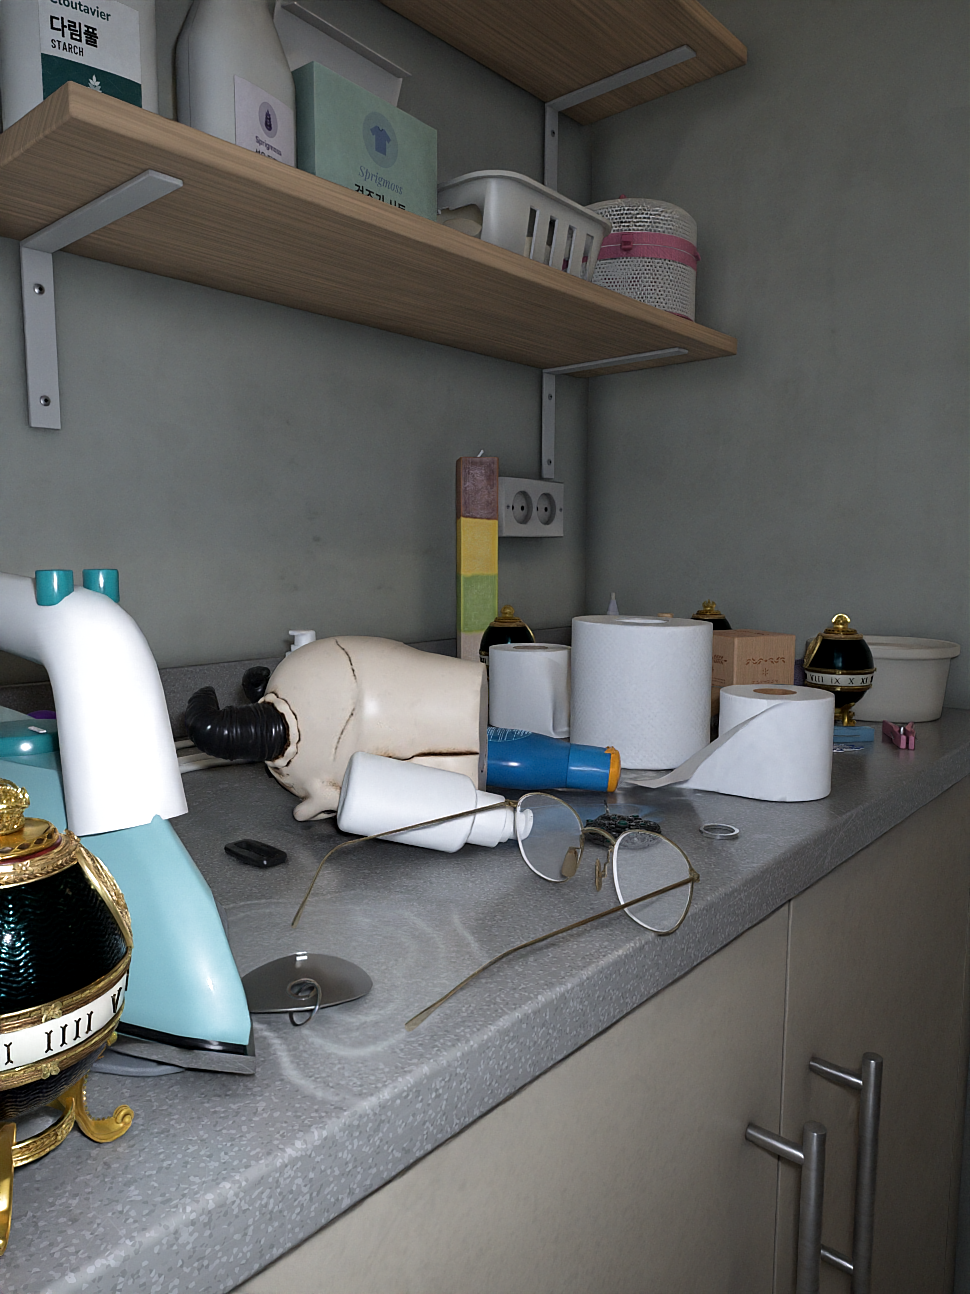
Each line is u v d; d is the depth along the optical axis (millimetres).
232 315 787
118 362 714
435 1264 320
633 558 1163
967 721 845
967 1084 944
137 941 273
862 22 926
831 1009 610
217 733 473
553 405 1123
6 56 536
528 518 1073
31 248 653
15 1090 203
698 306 1074
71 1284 197
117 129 480
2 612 319
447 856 470
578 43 946
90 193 563
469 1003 317
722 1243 505
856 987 646
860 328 953
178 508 763
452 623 1026
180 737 767
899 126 911
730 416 1058
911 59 899
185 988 266
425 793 462
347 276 732
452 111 965
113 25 555
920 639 919
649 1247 440
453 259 689
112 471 718
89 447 703
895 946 711
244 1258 231
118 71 559
